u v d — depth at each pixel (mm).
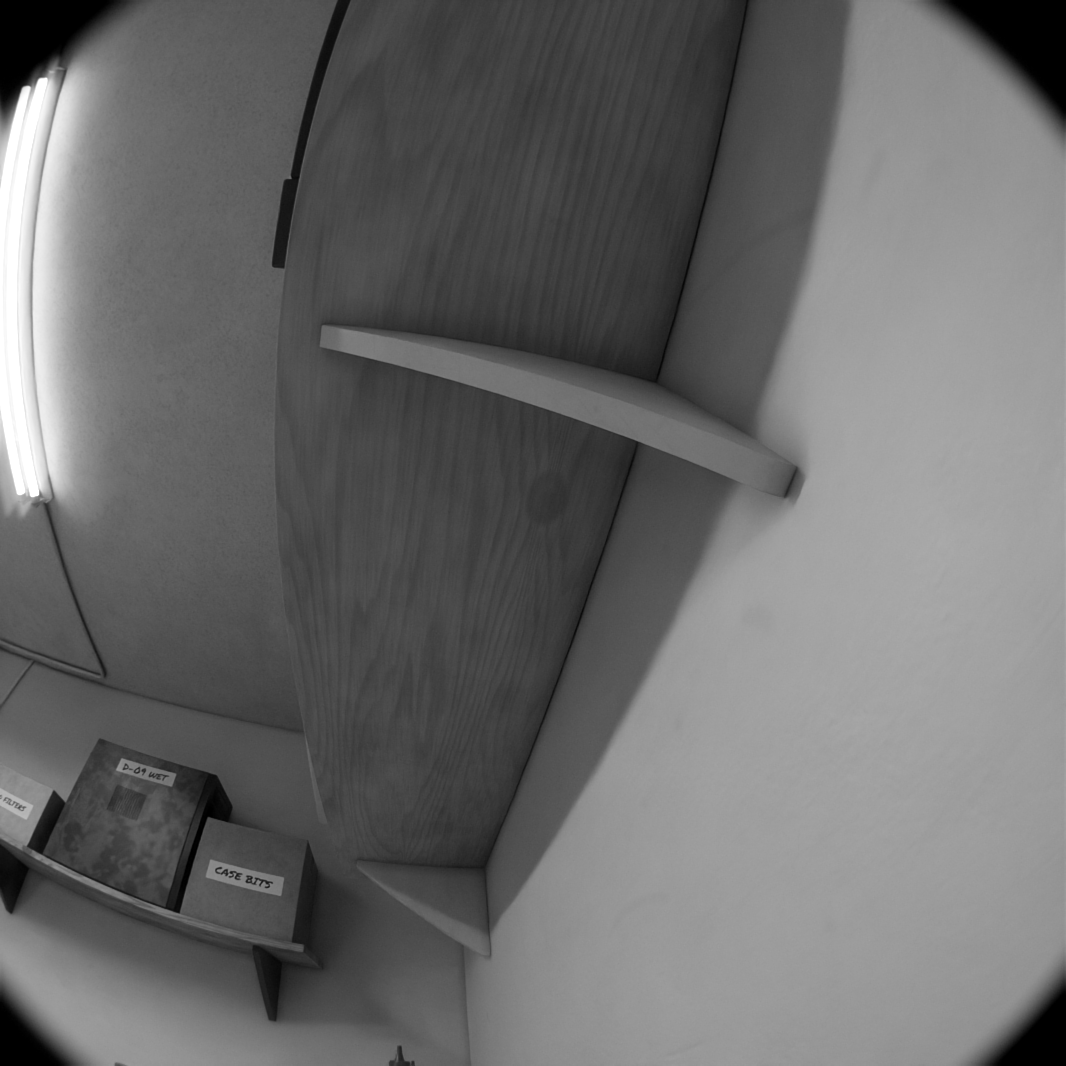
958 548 102
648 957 213
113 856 661
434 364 246
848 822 122
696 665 246
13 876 509
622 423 209
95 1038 324
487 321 305
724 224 244
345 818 638
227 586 1102
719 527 243
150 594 1083
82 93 344
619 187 260
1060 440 65
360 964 833
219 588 1102
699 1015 151
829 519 162
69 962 454
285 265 262
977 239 80
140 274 662
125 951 582
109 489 902
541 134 235
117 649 1175
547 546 409
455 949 938
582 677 429
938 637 105
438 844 706
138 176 536
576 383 221
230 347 799
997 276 77
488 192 256
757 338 215
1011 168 56
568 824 398
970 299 89
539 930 416
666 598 293
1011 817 64
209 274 706
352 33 170
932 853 84
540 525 397
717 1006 143
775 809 160
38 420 749
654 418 200
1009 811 65
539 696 512
